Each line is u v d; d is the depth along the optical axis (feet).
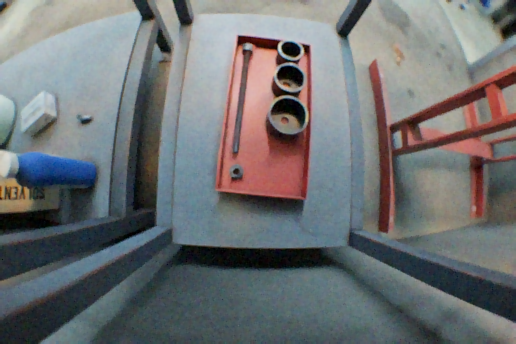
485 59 1.506
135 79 1.395
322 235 1.138
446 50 2.072
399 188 1.878
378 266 1.164
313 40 1.249
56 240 0.670
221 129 1.191
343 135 1.189
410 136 1.493
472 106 1.851
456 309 0.438
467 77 2.037
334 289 0.928
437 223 1.838
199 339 0.563
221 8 2.062
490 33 2.301
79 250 0.819
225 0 2.076
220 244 1.135
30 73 1.414
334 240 1.135
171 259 1.337
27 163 0.722
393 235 1.833
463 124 1.954
